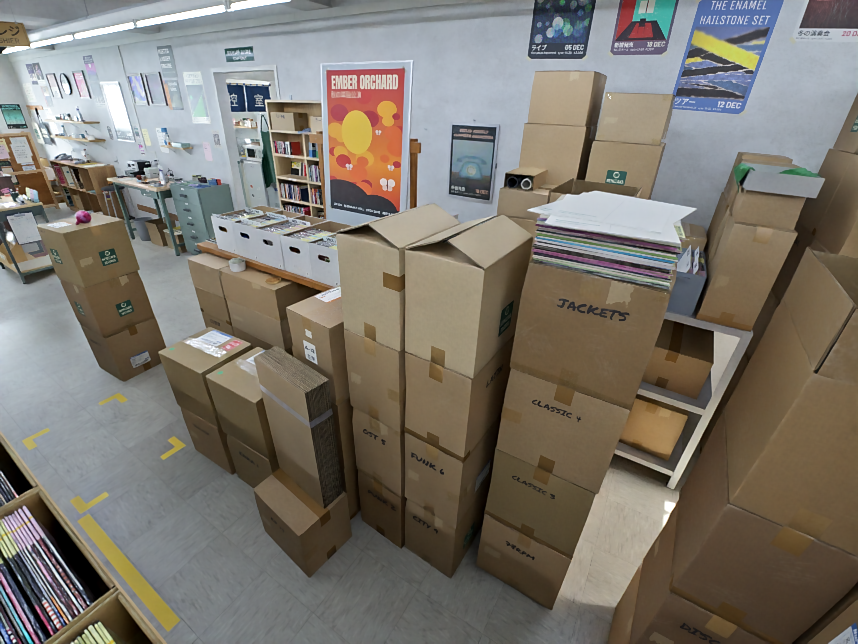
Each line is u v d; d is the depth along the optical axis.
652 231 0.819
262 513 1.706
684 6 1.948
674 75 2.084
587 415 1.101
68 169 6.330
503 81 2.558
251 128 6.665
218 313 2.398
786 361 0.732
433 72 2.778
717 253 1.651
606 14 2.131
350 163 2.166
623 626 1.304
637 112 1.825
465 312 1.041
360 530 1.831
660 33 2.042
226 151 4.349
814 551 0.720
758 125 1.983
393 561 1.709
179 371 1.847
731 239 1.510
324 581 1.625
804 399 0.636
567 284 0.977
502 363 1.329
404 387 1.328
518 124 2.618
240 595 1.562
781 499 0.719
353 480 1.785
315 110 3.452
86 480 2.001
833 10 1.681
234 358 1.890
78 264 2.301
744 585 0.831
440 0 2.533
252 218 2.281
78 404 2.499
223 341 1.975
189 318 3.537
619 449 2.165
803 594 0.764
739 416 0.897
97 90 5.343
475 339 1.059
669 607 0.967
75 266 2.298
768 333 0.885
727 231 1.577
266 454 1.740
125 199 6.212
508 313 1.218
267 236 2.048
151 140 5.104
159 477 2.041
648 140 1.846
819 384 0.616
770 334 0.869
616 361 0.989
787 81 1.859
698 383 1.848
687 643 0.981
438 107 2.864
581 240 0.920
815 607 0.760
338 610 1.531
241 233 2.209
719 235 1.745
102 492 1.945
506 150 2.731
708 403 1.798
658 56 2.087
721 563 0.843
